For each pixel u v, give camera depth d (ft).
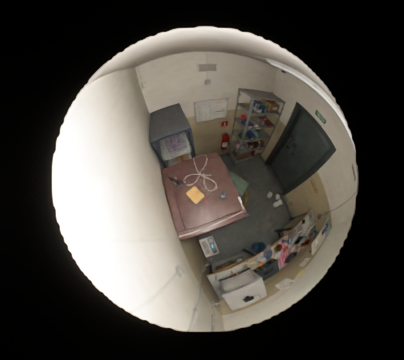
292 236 4.252
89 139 0.610
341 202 1.718
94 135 0.705
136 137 2.299
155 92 3.486
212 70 3.193
